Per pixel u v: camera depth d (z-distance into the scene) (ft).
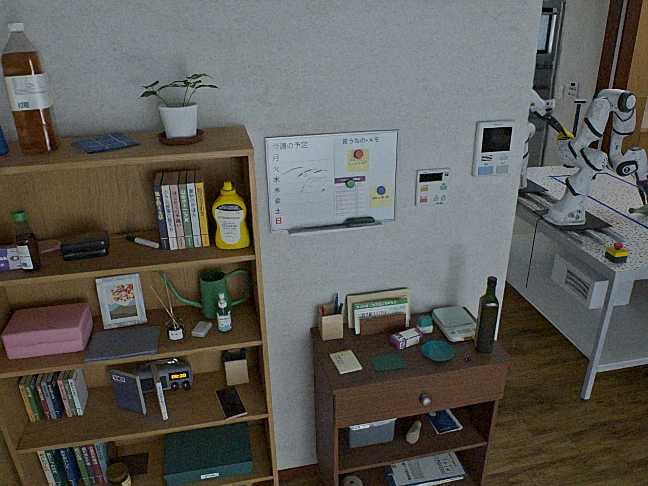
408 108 5.444
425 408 5.656
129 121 4.892
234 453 5.924
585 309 9.760
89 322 5.197
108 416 5.446
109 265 4.547
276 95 5.097
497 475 7.195
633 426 7.963
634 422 8.041
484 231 6.272
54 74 4.585
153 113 4.911
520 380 9.063
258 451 6.201
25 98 4.026
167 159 4.124
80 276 4.435
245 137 4.624
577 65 14.124
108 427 5.298
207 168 5.168
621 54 12.532
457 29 5.218
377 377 5.402
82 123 4.805
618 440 7.710
